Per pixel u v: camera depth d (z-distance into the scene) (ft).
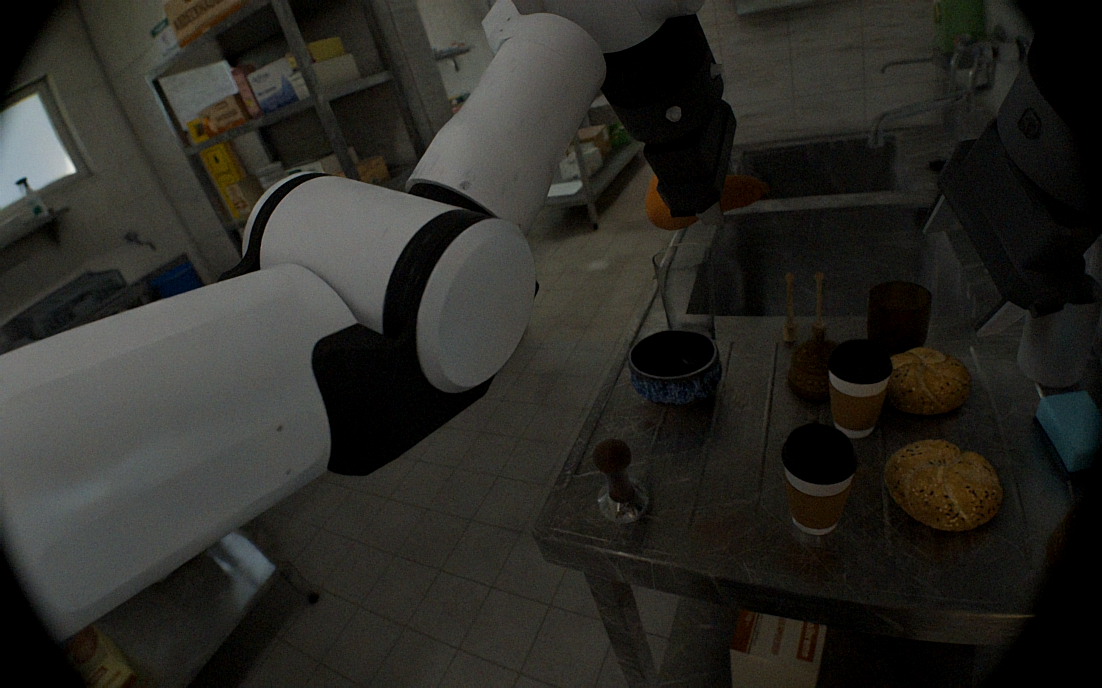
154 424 0.444
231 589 4.703
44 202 8.349
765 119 5.025
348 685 4.324
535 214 0.919
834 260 3.692
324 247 0.681
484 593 4.840
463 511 5.817
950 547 1.374
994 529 1.361
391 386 0.600
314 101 5.452
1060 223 0.715
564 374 7.540
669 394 2.107
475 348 0.693
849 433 1.822
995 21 2.751
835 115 4.715
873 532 1.505
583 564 1.827
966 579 1.277
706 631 3.305
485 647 4.359
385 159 7.412
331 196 0.730
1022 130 0.671
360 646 4.650
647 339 2.359
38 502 0.355
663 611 4.217
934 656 2.670
